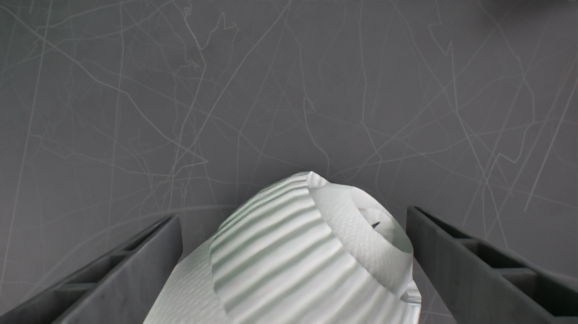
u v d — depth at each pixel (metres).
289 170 0.123
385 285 0.085
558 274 0.114
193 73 0.125
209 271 0.087
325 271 0.075
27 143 0.136
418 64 0.114
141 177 0.131
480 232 0.116
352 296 0.076
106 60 0.129
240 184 0.126
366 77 0.117
